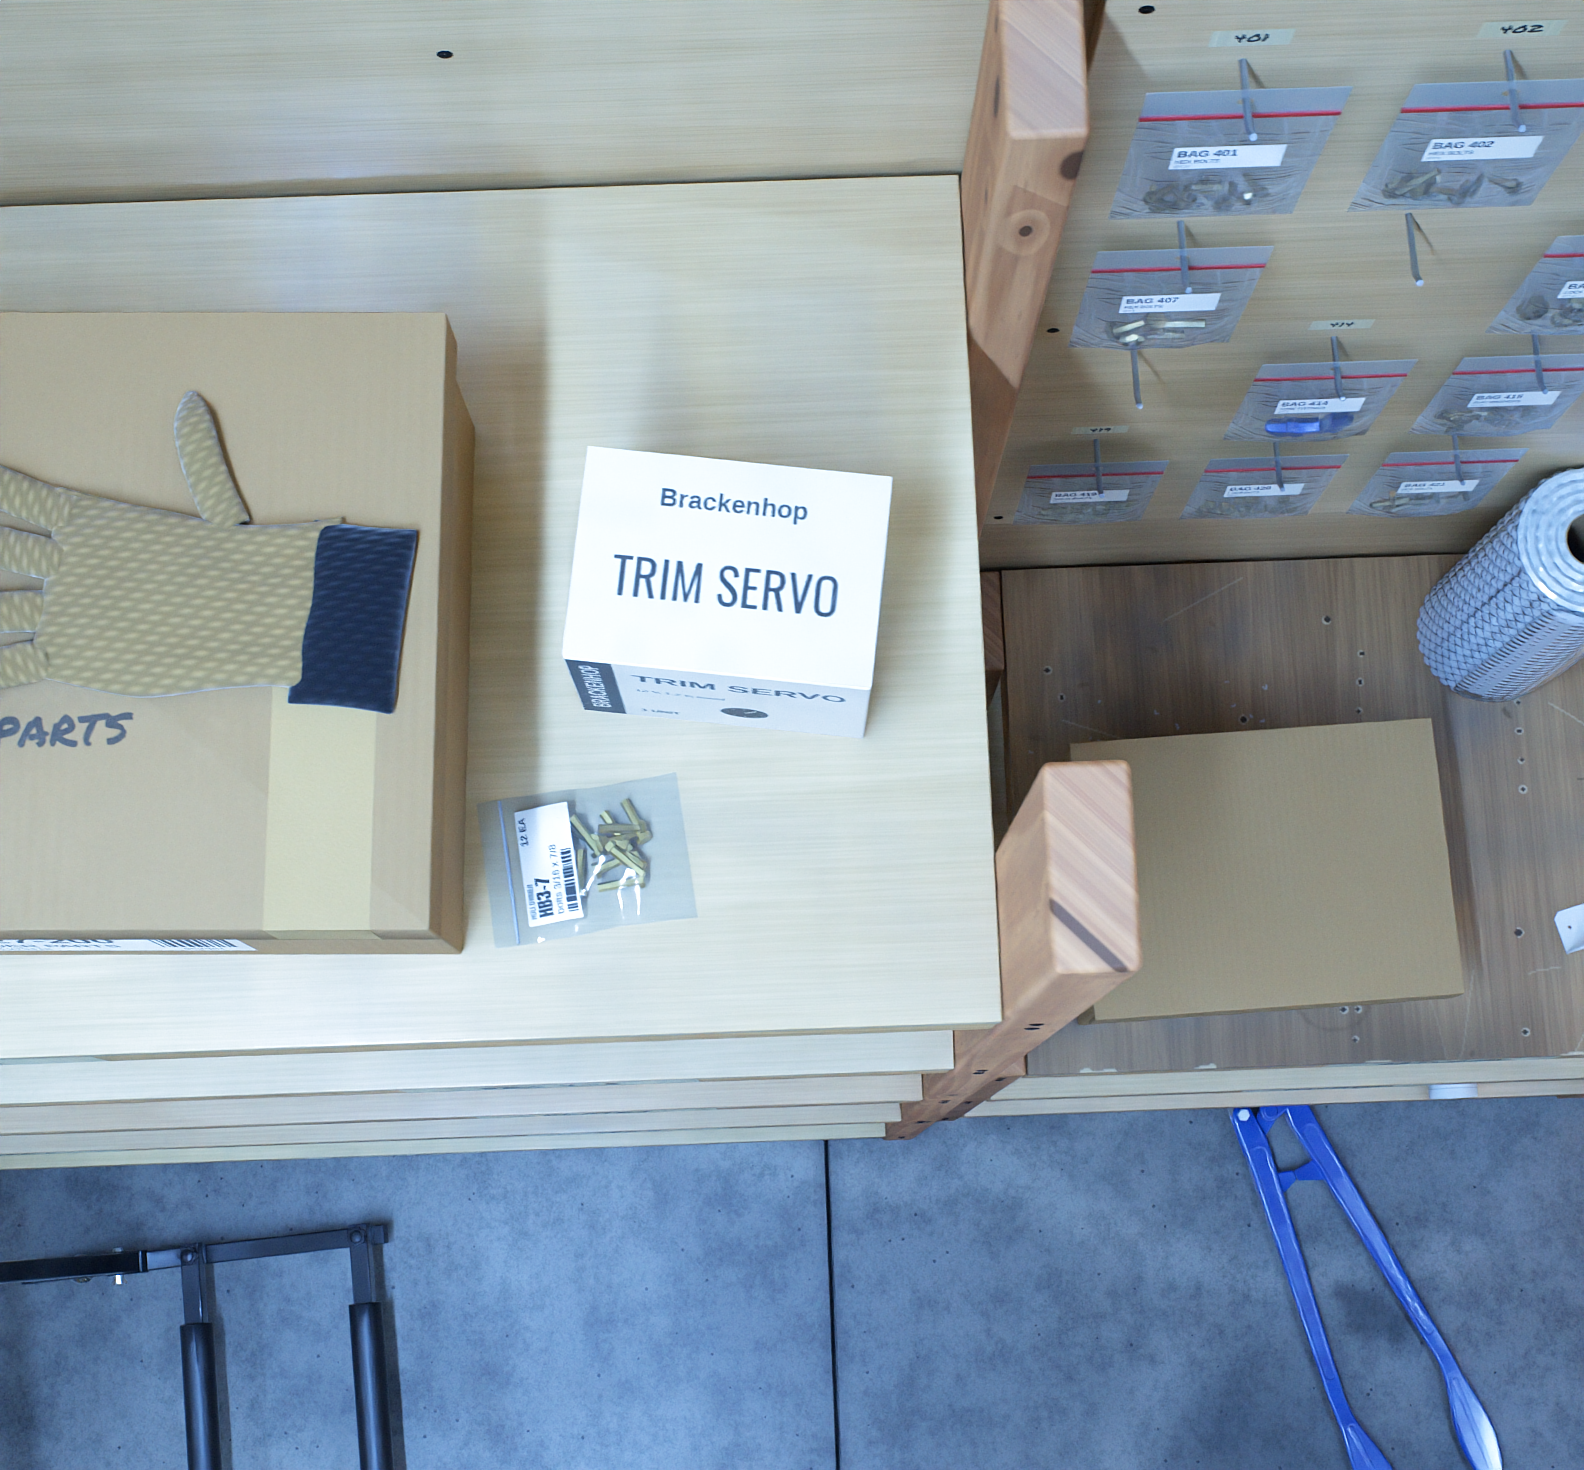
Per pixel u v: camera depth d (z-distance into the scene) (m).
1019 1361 2.917
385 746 1.130
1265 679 2.156
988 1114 2.854
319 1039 1.258
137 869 1.119
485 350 1.330
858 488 1.191
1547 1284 2.935
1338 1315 2.928
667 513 1.188
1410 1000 2.019
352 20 1.165
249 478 1.155
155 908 1.116
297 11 1.155
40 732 1.131
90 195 1.347
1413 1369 2.916
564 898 1.262
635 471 1.192
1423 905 2.001
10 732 1.131
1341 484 1.921
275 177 1.333
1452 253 1.463
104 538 1.137
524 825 1.276
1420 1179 2.959
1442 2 1.157
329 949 1.243
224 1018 1.260
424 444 1.159
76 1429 2.900
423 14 1.162
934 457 1.319
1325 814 2.016
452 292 1.336
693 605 1.179
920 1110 2.213
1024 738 2.145
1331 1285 2.934
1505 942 2.111
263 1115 2.022
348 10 1.156
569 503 1.313
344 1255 2.939
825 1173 2.960
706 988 1.263
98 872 1.119
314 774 1.128
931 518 1.312
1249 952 1.994
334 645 1.126
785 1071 1.632
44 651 1.130
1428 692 2.154
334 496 1.153
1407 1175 2.960
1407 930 1.997
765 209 1.346
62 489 1.148
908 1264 2.938
